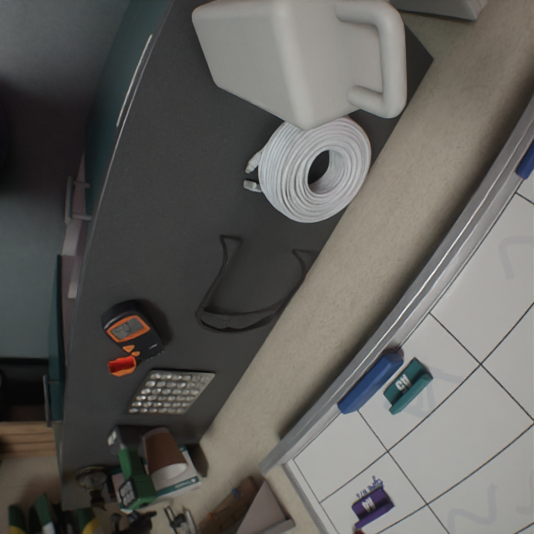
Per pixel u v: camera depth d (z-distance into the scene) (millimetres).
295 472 601
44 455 1337
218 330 564
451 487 371
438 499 381
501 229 371
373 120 493
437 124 464
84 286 428
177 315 554
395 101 174
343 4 158
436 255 375
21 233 1113
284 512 630
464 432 375
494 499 323
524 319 338
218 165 420
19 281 1221
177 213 435
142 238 431
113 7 816
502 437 335
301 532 584
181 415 775
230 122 390
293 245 587
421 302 386
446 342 416
